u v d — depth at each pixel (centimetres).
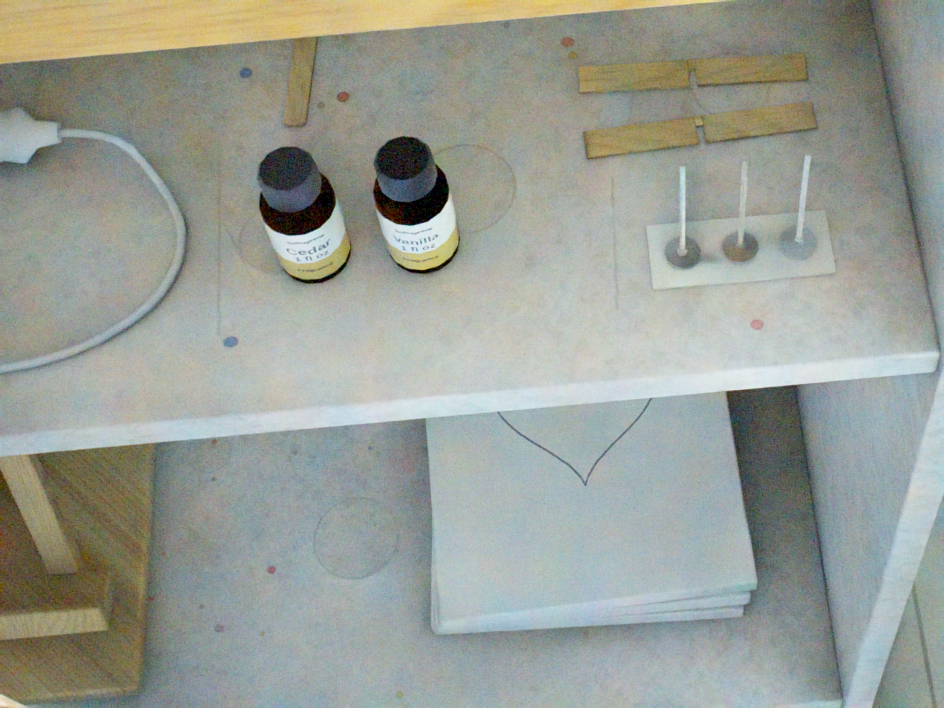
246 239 75.2
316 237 70.6
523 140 77.4
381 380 71.5
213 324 73.1
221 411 71.0
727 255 73.7
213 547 121.3
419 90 78.9
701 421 119.9
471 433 119.9
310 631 118.0
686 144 76.8
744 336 72.0
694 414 120.1
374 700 115.4
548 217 75.3
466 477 118.3
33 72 80.1
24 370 72.3
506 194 75.9
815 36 79.8
